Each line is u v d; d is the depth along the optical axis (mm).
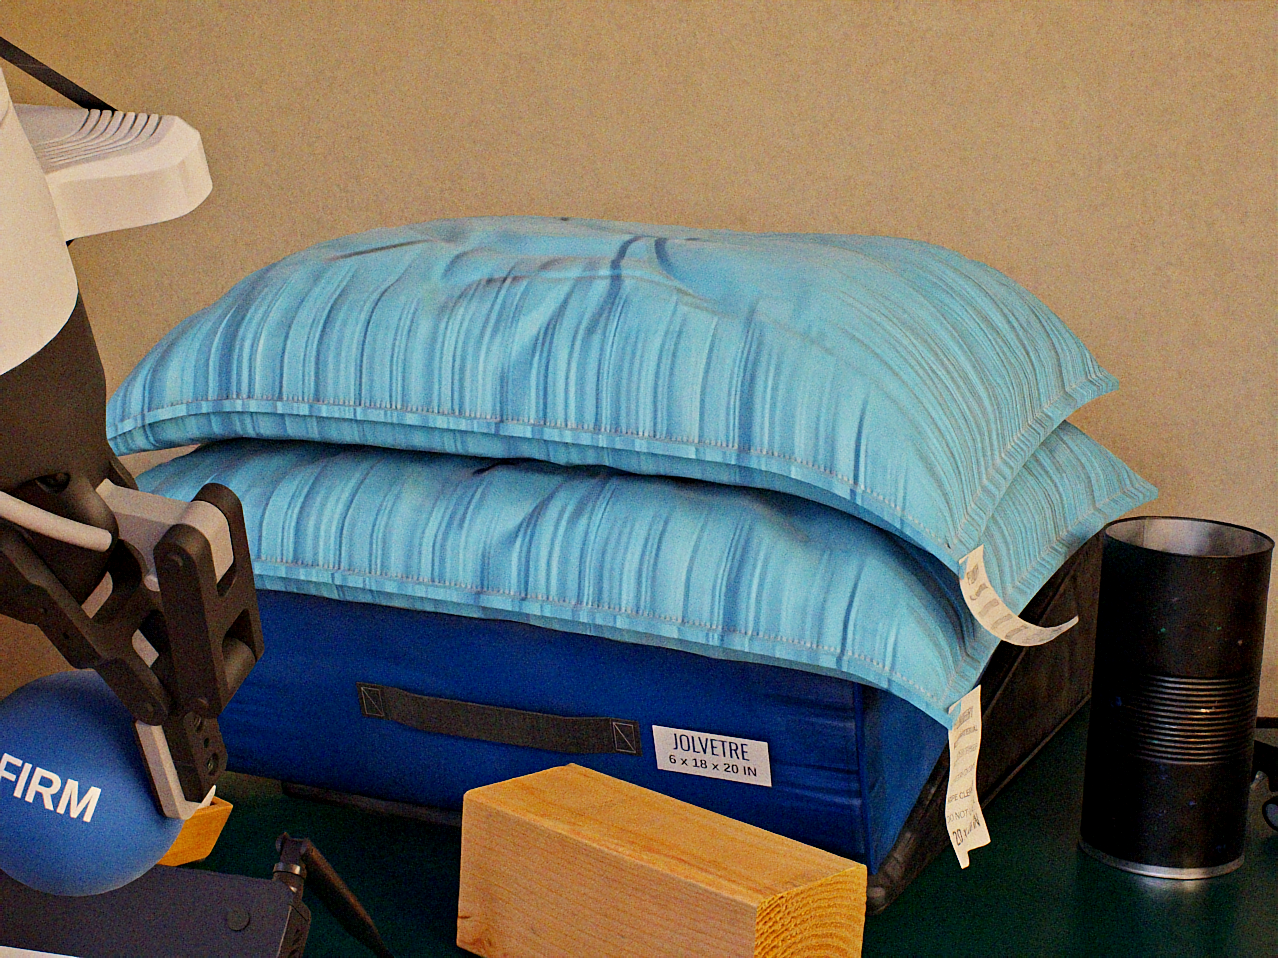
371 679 1440
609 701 1374
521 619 1343
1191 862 1435
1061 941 1339
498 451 1354
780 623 1270
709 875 1173
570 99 2248
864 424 1275
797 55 2124
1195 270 1975
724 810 1380
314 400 1384
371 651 1429
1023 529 1421
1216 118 1946
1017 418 1453
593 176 2249
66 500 588
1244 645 1416
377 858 1425
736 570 1286
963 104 2053
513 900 1259
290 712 1482
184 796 651
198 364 1408
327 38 2377
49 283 565
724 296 1339
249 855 1421
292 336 1391
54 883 653
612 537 1317
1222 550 1484
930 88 2066
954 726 1237
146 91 2504
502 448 1352
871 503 1261
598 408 1323
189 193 604
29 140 607
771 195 2159
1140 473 2028
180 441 1433
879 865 1367
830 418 1276
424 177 2346
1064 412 1533
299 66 2400
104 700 656
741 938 1151
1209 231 1964
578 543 1323
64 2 2541
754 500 1317
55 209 579
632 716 1373
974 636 1309
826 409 1279
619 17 2208
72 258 2594
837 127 2116
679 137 2197
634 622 1301
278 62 2412
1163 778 1426
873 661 1247
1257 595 1416
